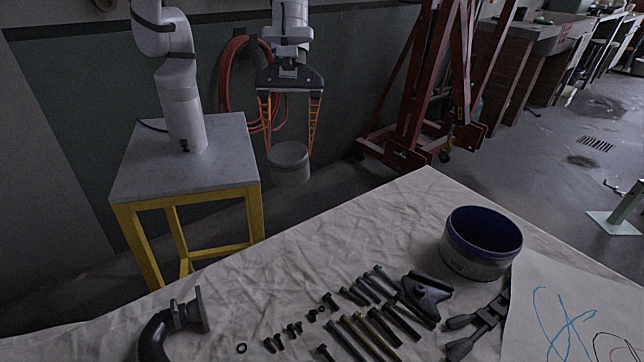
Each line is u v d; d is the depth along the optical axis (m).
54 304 1.355
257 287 0.555
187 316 0.477
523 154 2.537
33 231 1.292
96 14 1.085
